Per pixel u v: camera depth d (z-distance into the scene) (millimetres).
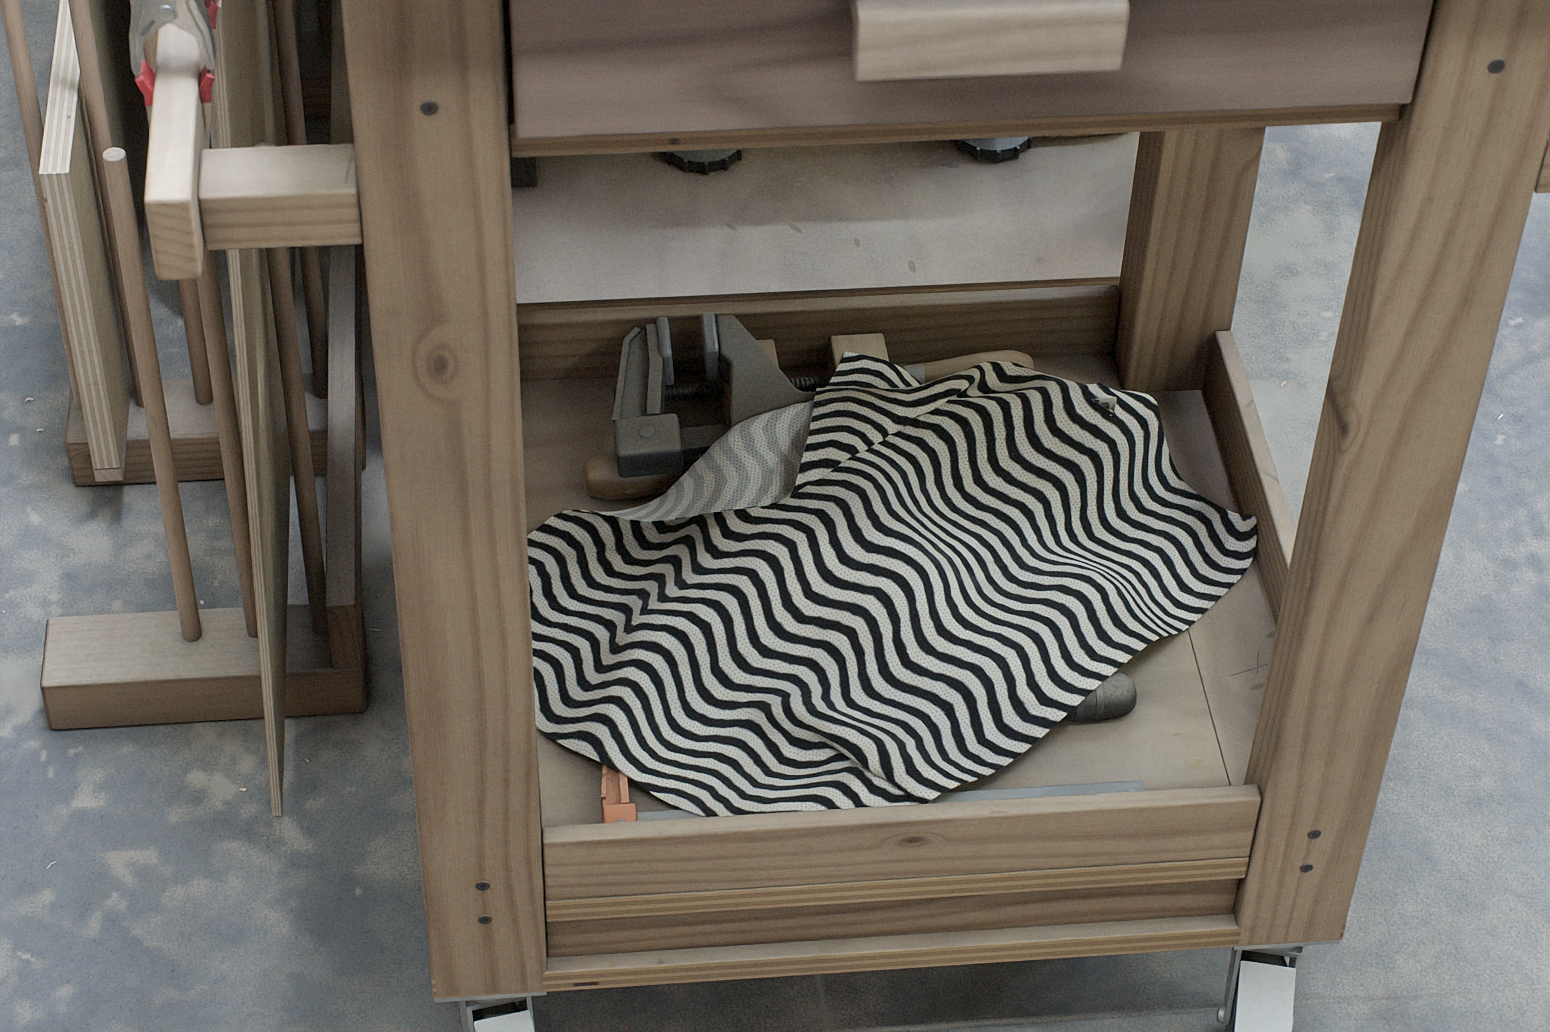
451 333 1318
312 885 1864
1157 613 1759
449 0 1196
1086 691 1690
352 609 1896
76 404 2102
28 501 2101
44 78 2455
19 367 2202
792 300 1892
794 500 1748
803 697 1685
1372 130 2450
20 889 1856
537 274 2044
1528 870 1897
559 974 1650
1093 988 1823
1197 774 1684
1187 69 1251
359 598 1948
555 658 1733
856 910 1652
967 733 1681
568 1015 1798
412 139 1242
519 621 1450
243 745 1945
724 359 1842
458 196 1265
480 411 1352
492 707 1491
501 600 1439
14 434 2150
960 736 1679
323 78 2395
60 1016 1788
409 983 1812
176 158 1245
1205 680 1735
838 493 1746
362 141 1240
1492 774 1954
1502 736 1978
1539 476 2159
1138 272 1852
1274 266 2322
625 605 1759
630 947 1655
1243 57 1250
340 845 1887
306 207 1264
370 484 2122
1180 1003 1816
